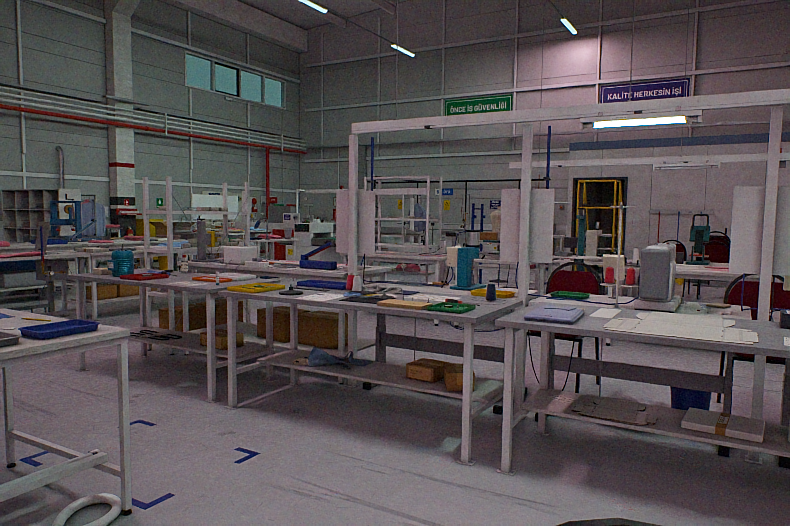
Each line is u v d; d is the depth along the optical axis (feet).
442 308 10.265
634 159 20.919
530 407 10.420
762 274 10.110
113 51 46.268
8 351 6.755
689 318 9.878
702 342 8.075
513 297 12.715
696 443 11.188
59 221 31.528
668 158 20.375
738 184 37.623
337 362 13.035
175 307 18.587
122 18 46.766
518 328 9.368
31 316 8.971
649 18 48.585
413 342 14.082
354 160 14.090
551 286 15.426
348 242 14.332
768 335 8.565
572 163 21.995
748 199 10.277
